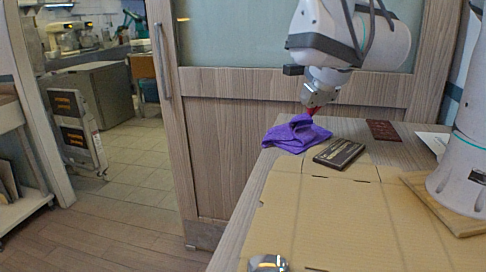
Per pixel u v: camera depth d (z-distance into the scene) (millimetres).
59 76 2094
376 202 473
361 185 524
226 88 1028
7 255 1416
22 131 1561
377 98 890
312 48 393
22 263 1374
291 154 660
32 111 1534
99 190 2074
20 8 3230
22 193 1812
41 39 3666
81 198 1979
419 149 663
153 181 2182
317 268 351
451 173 427
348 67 451
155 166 2410
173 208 1858
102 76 3085
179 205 1390
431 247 367
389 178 542
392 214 441
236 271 355
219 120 1113
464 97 395
